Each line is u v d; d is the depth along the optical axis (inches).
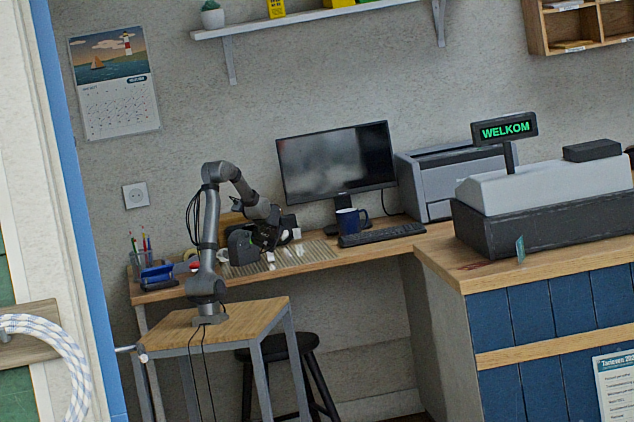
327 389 229.81
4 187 89.96
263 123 243.67
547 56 247.59
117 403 99.80
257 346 192.70
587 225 166.08
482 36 246.03
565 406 162.42
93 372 95.25
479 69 246.59
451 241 179.30
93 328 99.04
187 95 241.82
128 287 244.23
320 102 244.31
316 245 232.69
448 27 245.25
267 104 243.40
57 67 96.92
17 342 90.55
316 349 246.72
